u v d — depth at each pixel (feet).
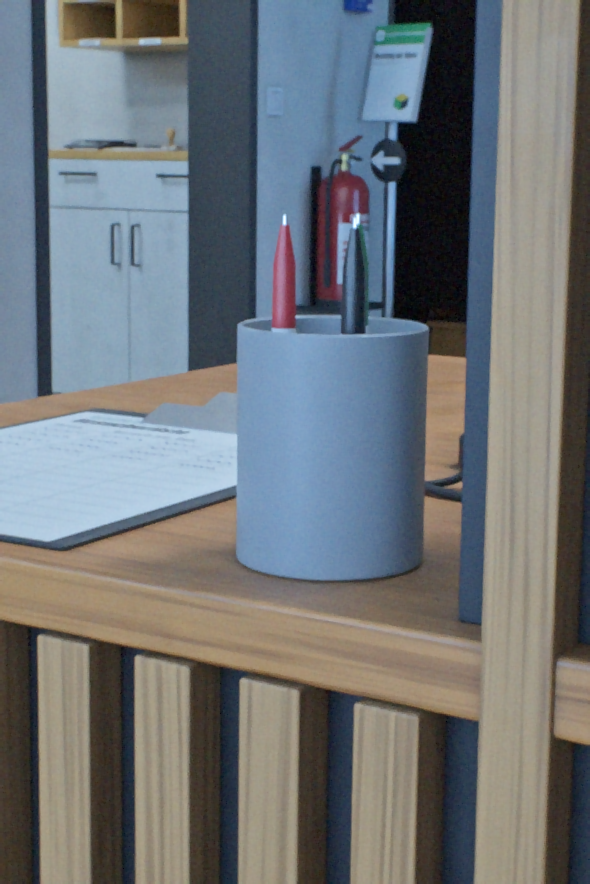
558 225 1.835
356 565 2.239
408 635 2.025
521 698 1.941
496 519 1.926
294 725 2.122
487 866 1.998
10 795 2.451
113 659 2.344
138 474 2.900
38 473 2.900
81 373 18.698
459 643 1.989
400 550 2.271
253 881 2.193
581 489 1.933
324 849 2.208
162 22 18.814
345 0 17.298
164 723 2.238
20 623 2.373
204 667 2.232
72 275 18.571
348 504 2.222
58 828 2.370
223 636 2.176
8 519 2.541
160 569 2.297
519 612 1.927
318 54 17.020
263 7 16.125
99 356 18.524
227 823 2.301
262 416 2.239
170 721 2.232
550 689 1.921
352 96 17.652
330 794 2.200
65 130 20.279
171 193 17.686
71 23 18.771
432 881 2.100
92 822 2.343
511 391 1.894
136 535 2.496
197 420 3.398
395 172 16.944
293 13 16.566
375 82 17.043
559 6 1.800
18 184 13.515
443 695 2.009
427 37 16.672
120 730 2.375
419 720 2.026
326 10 17.060
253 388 2.249
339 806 2.195
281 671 2.134
